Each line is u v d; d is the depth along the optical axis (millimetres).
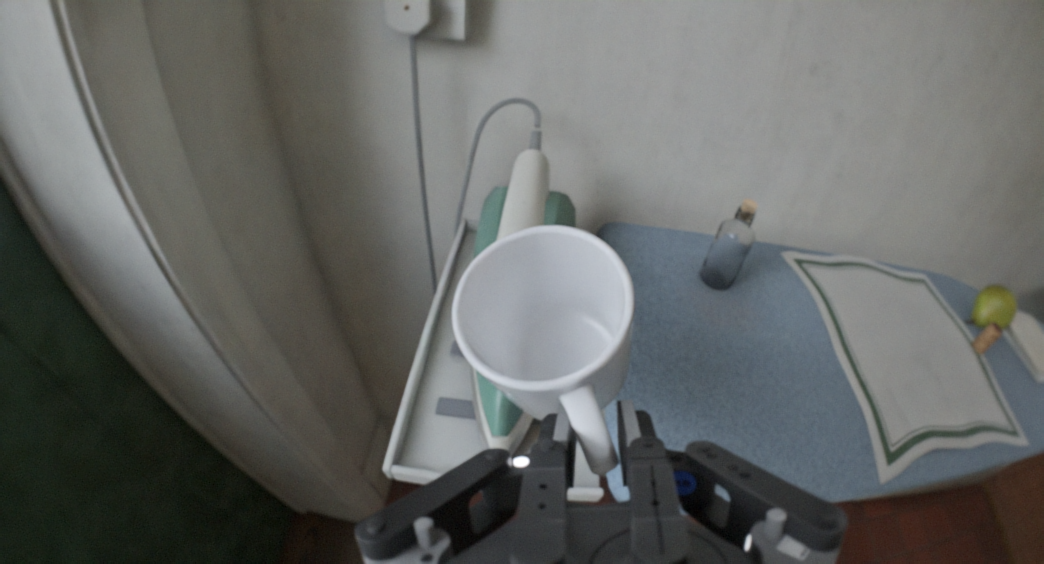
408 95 433
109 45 182
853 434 287
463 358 355
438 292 392
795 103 401
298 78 415
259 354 452
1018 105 324
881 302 423
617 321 223
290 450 576
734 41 366
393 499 991
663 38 374
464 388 332
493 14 369
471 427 307
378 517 97
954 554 817
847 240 524
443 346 362
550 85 420
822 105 397
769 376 332
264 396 474
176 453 515
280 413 513
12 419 230
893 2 297
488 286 205
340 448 706
